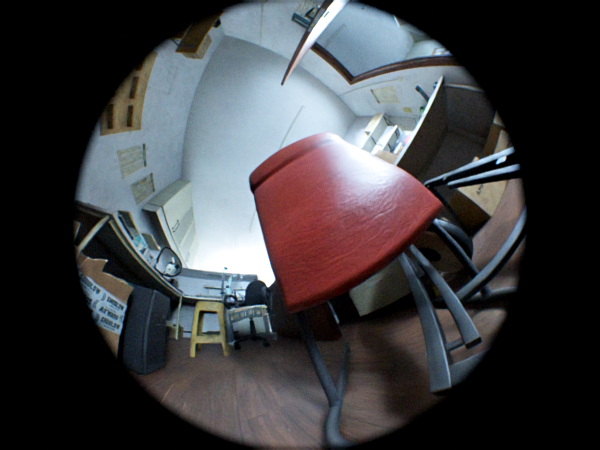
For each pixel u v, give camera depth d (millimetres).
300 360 303
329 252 164
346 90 981
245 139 1482
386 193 169
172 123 549
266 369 243
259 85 878
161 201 798
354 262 142
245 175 1948
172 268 934
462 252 81
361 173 222
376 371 93
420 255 216
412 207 136
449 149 376
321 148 358
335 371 161
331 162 285
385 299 461
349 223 173
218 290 1819
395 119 900
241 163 1756
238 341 606
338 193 214
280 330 1031
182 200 1275
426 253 295
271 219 273
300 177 297
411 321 198
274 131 1550
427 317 75
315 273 159
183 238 1484
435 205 116
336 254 159
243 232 2949
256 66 603
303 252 182
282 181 329
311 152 362
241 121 1235
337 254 158
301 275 166
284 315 1000
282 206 274
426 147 464
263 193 355
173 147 815
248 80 757
